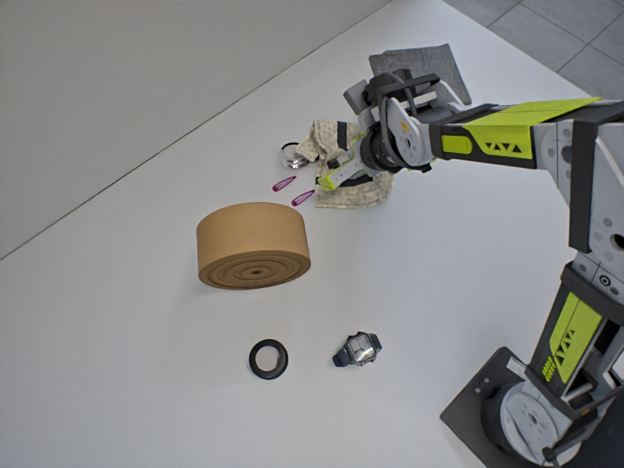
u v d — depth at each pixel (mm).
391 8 872
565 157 255
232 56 673
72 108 536
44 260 629
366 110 536
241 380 553
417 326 582
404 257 627
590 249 262
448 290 605
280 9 673
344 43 827
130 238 644
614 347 341
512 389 468
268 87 777
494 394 528
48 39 454
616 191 226
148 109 629
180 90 647
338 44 825
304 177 690
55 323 587
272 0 646
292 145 718
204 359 565
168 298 602
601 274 264
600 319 274
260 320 588
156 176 693
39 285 612
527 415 416
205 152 713
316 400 542
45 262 628
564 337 316
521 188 679
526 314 588
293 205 666
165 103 644
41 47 454
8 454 515
